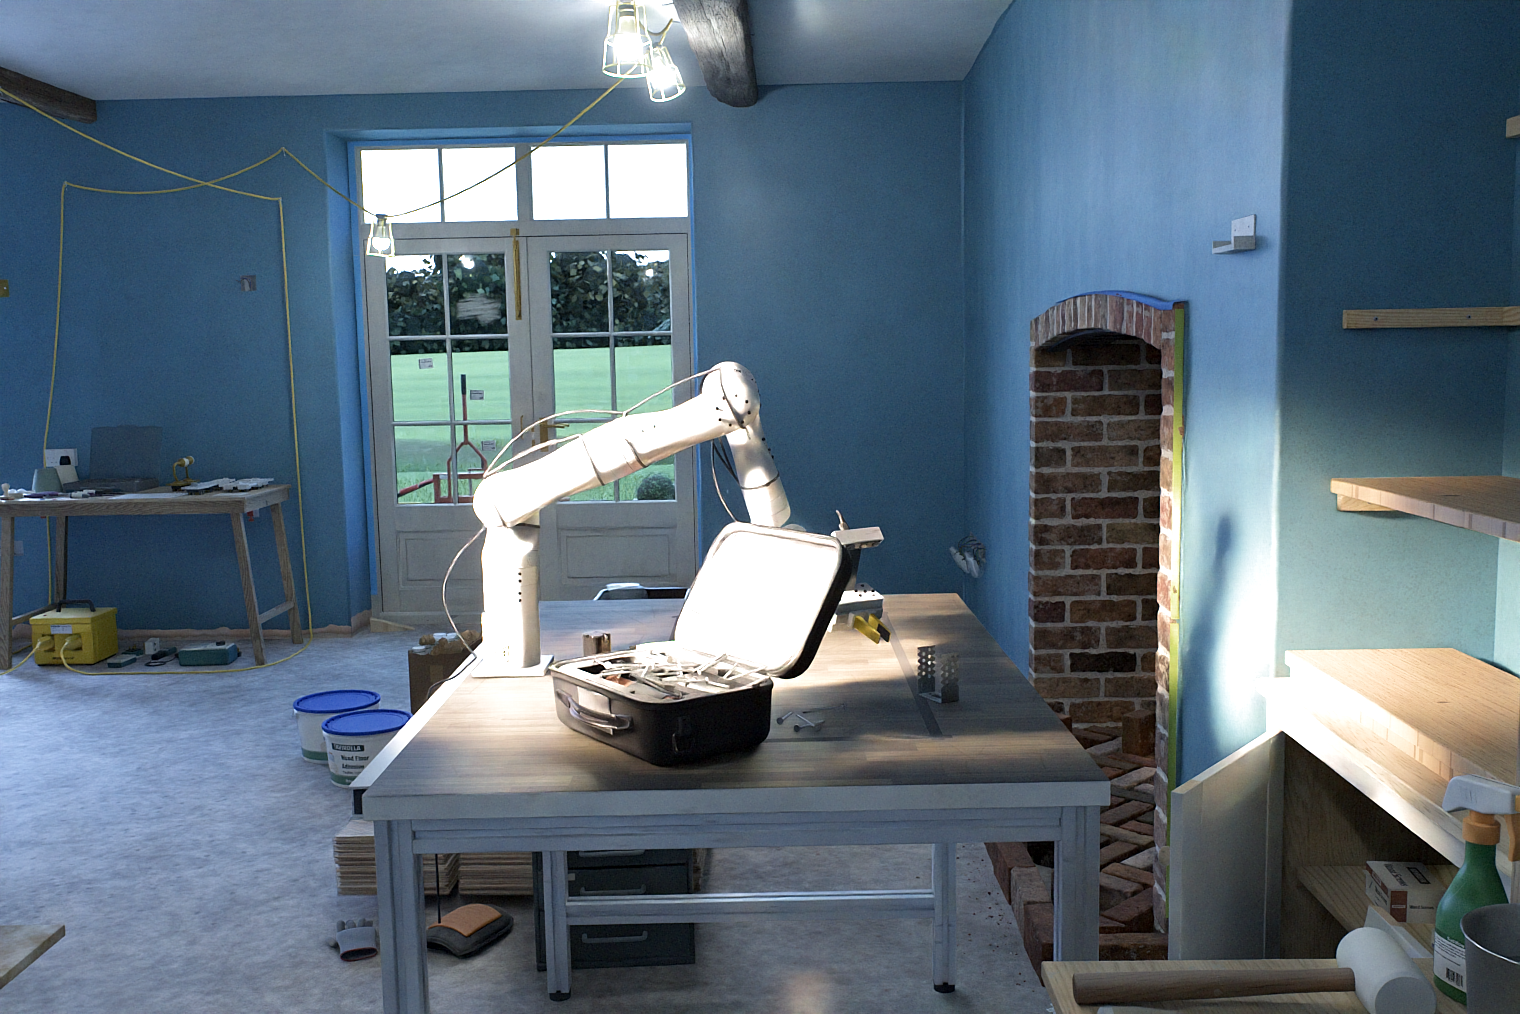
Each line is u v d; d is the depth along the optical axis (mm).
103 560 7147
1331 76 2408
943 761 1831
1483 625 2516
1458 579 2507
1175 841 2152
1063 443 4835
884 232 6872
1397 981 1311
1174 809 2147
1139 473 4838
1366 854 2550
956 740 1927
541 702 2179
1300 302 2454
